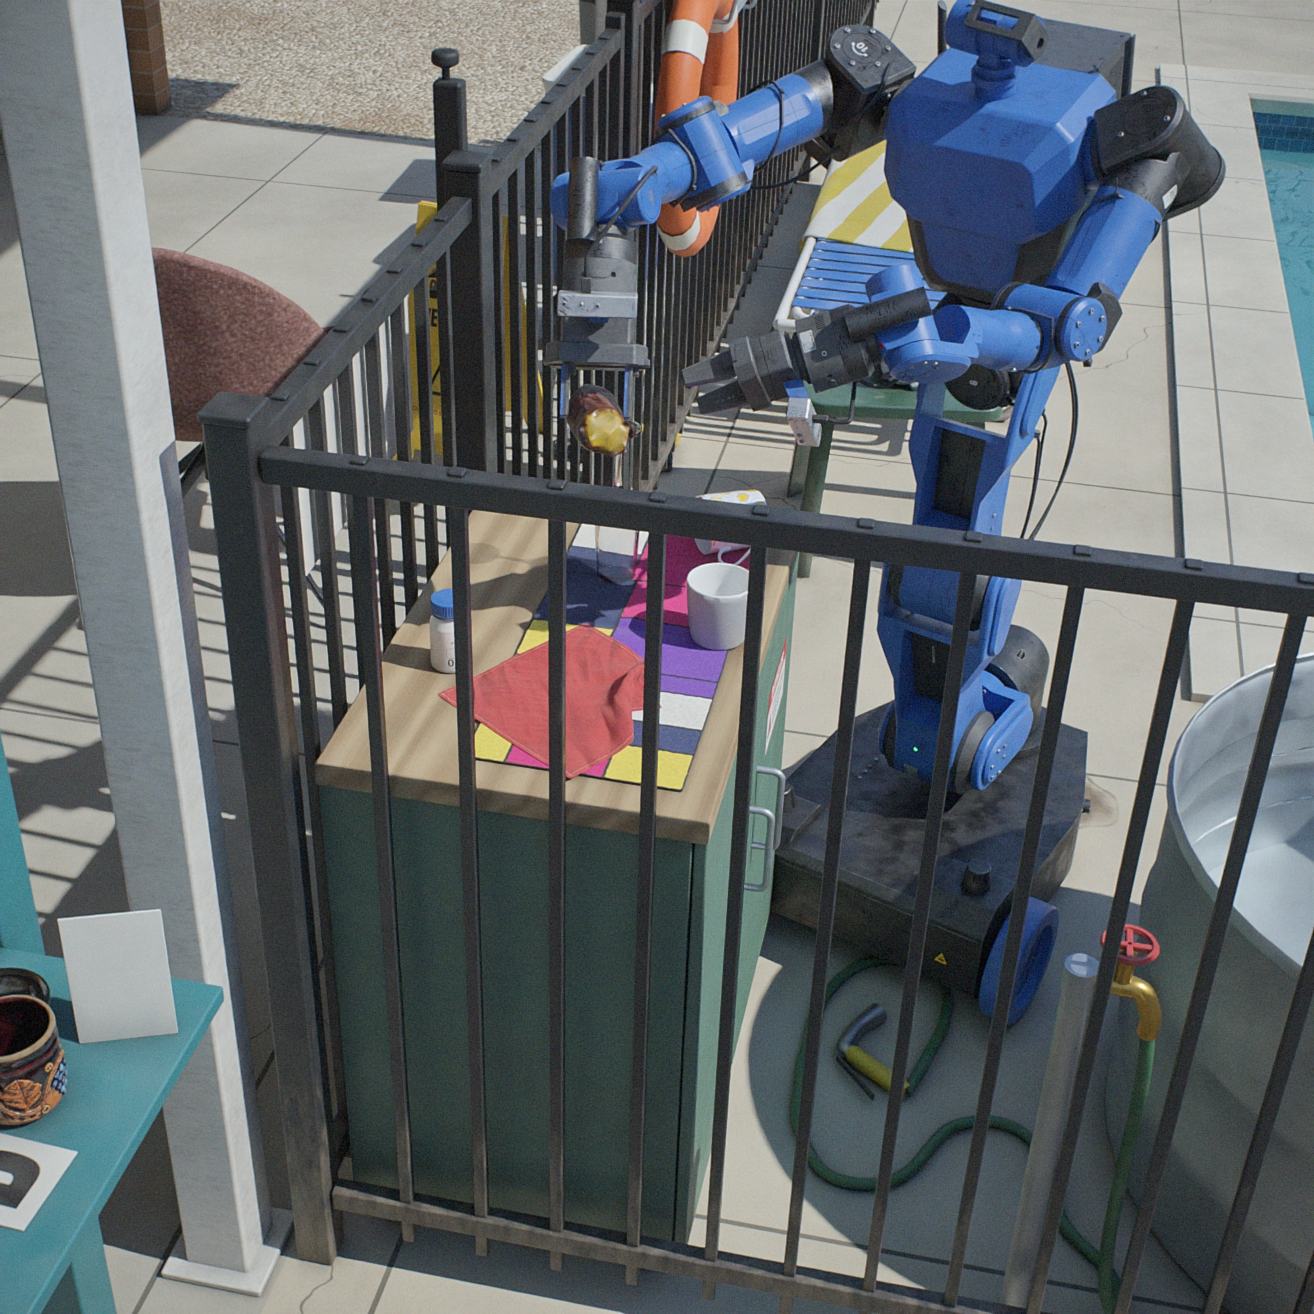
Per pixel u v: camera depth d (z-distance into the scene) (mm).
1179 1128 2489
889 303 2099
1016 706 3098
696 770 2146
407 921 2250
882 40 2507
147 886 2148
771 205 5635
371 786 2134
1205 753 2705
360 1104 2445
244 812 3352
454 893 2209
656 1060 2287
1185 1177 2497
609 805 2086
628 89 3359
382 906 2172
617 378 3638
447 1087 2392
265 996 2960
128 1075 1780
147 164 6276
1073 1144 2143
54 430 1835
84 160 1672
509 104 6946
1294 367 5065
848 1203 2642
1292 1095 2273
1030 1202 2288
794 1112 2761
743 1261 2386
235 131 6595
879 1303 2350
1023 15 2290
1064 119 2348
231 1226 2453
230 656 1999
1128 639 3921
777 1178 2677
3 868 1902
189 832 2094
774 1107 2791
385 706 2237
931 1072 2860
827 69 2492
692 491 4423
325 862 2228
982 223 2449
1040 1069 2871
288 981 2248
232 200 6005
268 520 1926
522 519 2632
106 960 1771
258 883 2171
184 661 2014
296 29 7737
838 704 3690
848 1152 2721
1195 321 5317
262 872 2160
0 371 4880
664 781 2121
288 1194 2629
